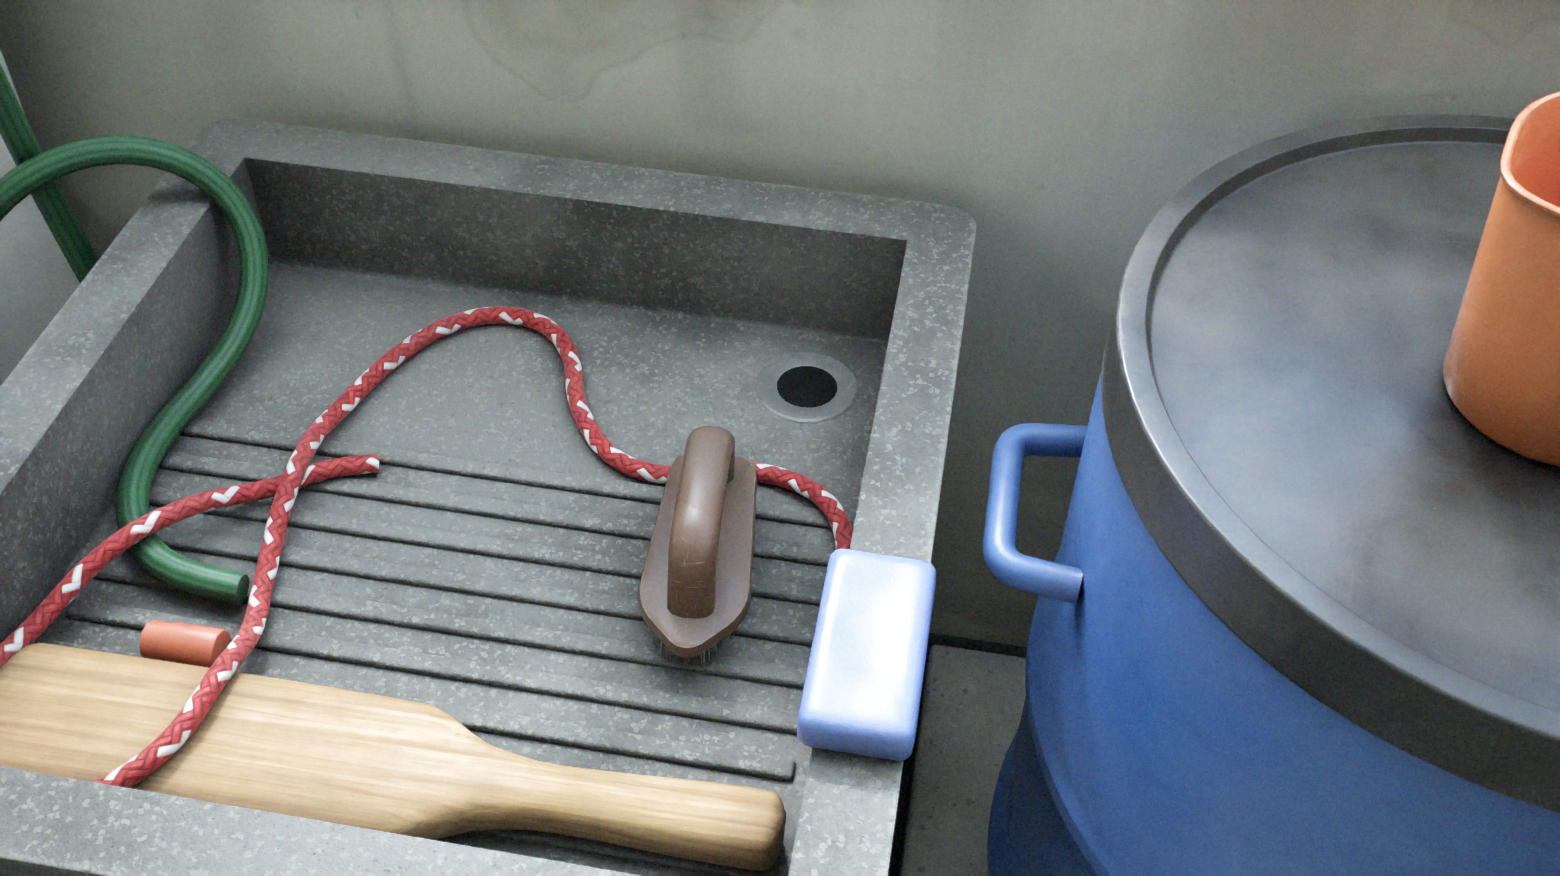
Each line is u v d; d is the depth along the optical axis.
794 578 0.857
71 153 0.904
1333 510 0.621
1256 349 0.688
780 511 0.887
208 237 0.949
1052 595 0.746
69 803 0.651
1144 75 0.923
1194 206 0.753
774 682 0.805
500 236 0.990
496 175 0.972
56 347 0.850
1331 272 0.726
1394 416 0.656
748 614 0.839
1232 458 0.641
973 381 1.114
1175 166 0.962
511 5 0.964
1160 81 0.924
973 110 0.959
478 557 0.863
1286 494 0.627
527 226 0.980
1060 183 0.985
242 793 0.719
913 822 1.201
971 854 1.182
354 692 0.767
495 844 0.737
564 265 0.997
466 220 0.985
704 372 0.974
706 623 0.789
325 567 0.851
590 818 0.718
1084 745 0.768
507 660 0.813
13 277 1.034
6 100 0.883
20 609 0.806
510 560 0.862
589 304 1.015
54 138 1.104
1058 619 0.797
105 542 0.822
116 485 0.883
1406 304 0.708
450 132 1.040
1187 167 0.961
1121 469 0.674
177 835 0.642
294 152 0.984
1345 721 0.596
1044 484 1.174
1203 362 0.683
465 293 1.022
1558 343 0.593
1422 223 0.754
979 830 1.197
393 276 1.028
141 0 1.009
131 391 0.885
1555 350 0.596
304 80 1.031
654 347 0.989
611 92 0.996
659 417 0.944
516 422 0.938
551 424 0.938
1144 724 0.701
